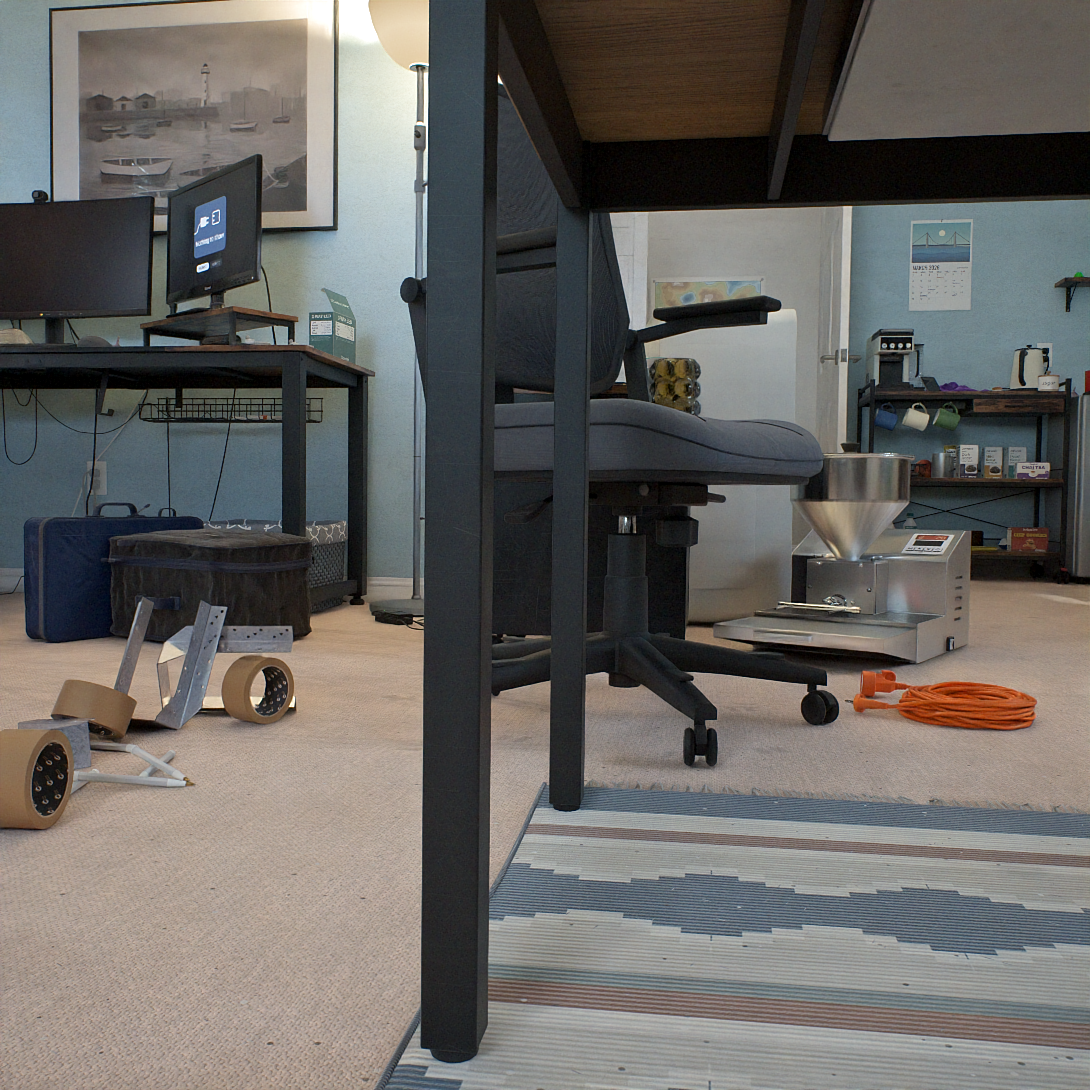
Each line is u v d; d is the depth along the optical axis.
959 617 2.623
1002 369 5.166
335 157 3.444
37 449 3.673
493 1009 0.706
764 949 0.805
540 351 1.818
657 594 2.171
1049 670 2.232
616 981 0.749
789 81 0.804
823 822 1.130
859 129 0.931
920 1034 0.679
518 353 1.777
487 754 0.647
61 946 0.806
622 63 0.923
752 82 0.961
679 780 1.311
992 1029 0.686
